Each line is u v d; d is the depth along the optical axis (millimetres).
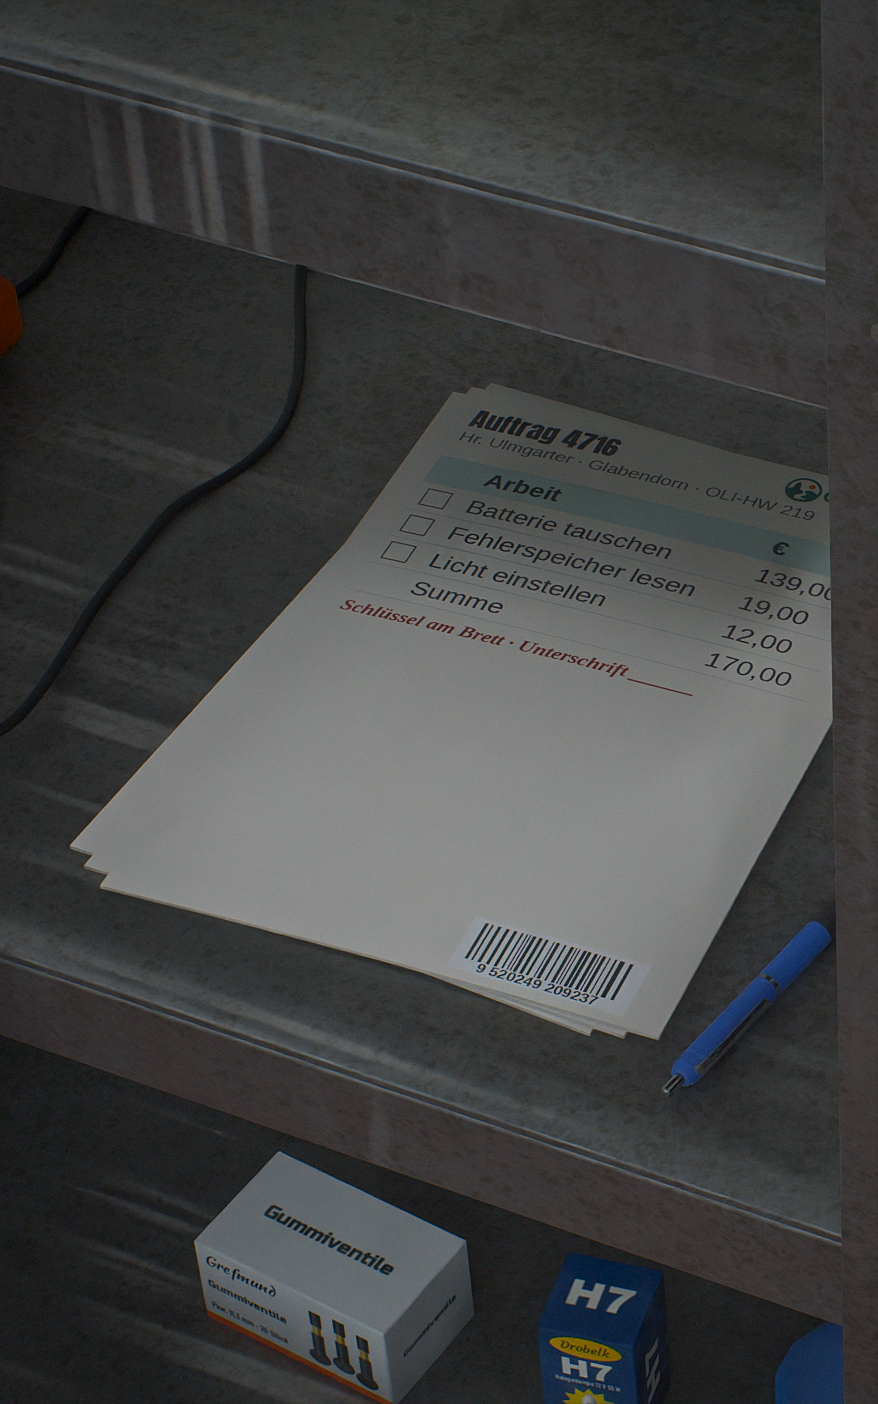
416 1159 1362
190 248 1693
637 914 1392
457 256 1086
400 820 1425
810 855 1421
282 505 1567
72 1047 1406
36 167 1132
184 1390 1713
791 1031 1359
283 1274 1696
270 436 1592
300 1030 1360
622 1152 1319
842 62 985
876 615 1101
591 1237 1348
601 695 1473
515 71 1104
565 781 1440
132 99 1101
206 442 1596
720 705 1470
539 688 1476
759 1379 1716
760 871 1416
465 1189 1361
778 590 1517
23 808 1441
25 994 1397
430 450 1580
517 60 1108
